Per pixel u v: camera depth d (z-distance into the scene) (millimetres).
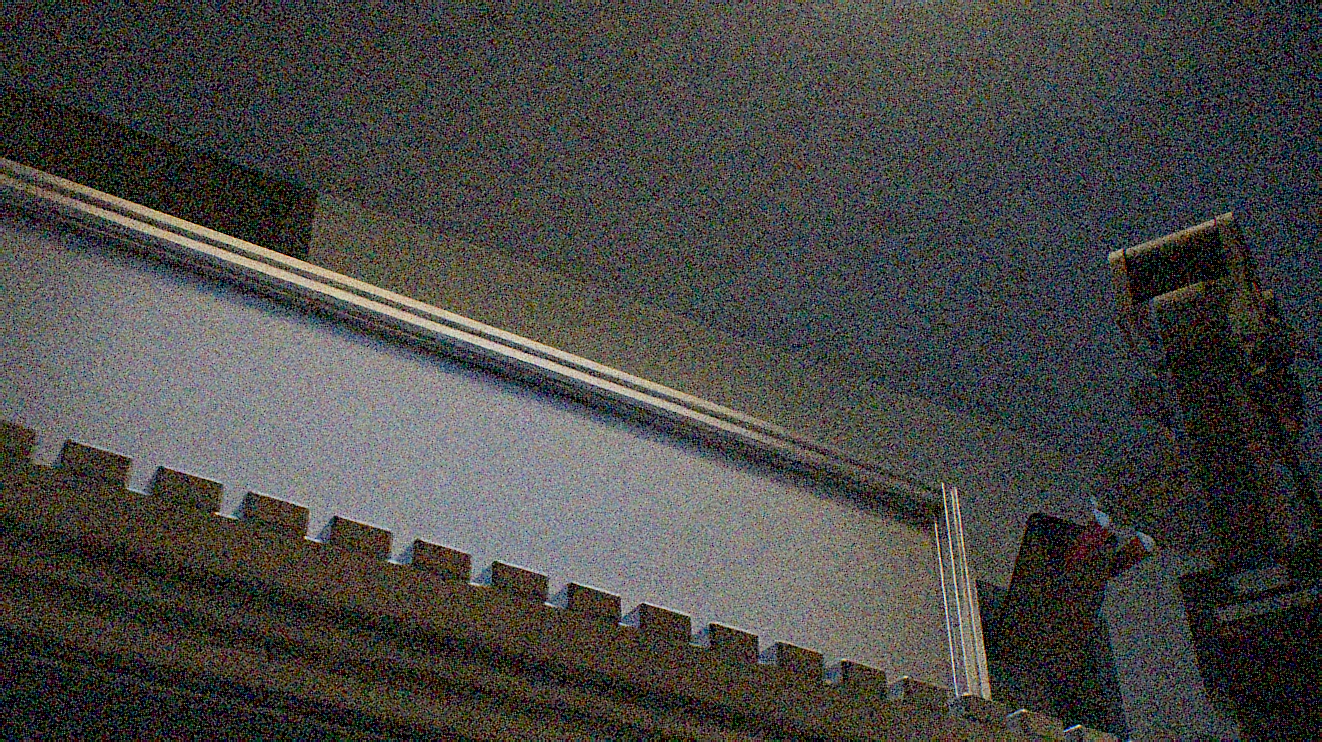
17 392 1684
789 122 2492
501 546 1892
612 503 2011
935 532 2260
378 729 530
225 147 2595
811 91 2433
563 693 550
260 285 1893
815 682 595
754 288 2852
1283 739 842
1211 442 932
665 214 2691
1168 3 2258
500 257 2797
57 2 2344
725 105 2466
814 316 2915
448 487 1898
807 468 2194
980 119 2469
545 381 2039
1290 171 2538
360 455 1859
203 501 507
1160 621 3127
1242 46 2320
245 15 2350
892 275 2804
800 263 2787
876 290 2842
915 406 3113
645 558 1992
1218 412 934
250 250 1878
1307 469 3288
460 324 1983
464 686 536
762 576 2074
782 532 2131
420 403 1940
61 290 1773
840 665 608
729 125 2503
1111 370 3020
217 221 2906
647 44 2365
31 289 1754
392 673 529
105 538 484
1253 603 3294
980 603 2917
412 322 1945
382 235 2695
